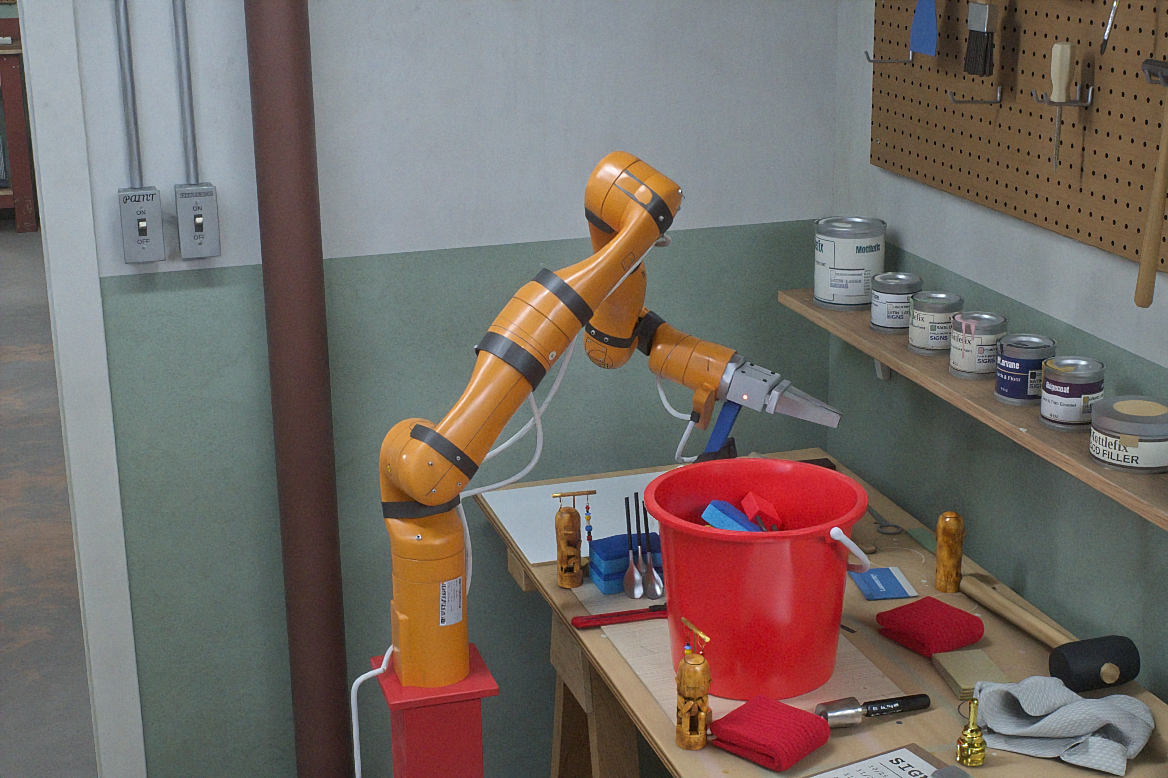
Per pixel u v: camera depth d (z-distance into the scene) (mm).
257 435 2811
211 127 2663
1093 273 2269
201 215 2641
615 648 2316
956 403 2330
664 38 2830
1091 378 2152
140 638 2845
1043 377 2188
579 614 2418
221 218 2704
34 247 8125
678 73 2853
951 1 2498
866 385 2939
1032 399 2268
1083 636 2378
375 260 2791
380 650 2972
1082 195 2233
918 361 2467
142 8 2589
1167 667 2200
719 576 2108
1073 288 2317
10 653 4061
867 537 2664
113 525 2771
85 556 2771
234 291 2739
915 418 2782
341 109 2712
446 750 2299
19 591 4397
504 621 3025
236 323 2754
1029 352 2249
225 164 2684
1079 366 2189
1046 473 2426
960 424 2645
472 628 3011
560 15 2772
